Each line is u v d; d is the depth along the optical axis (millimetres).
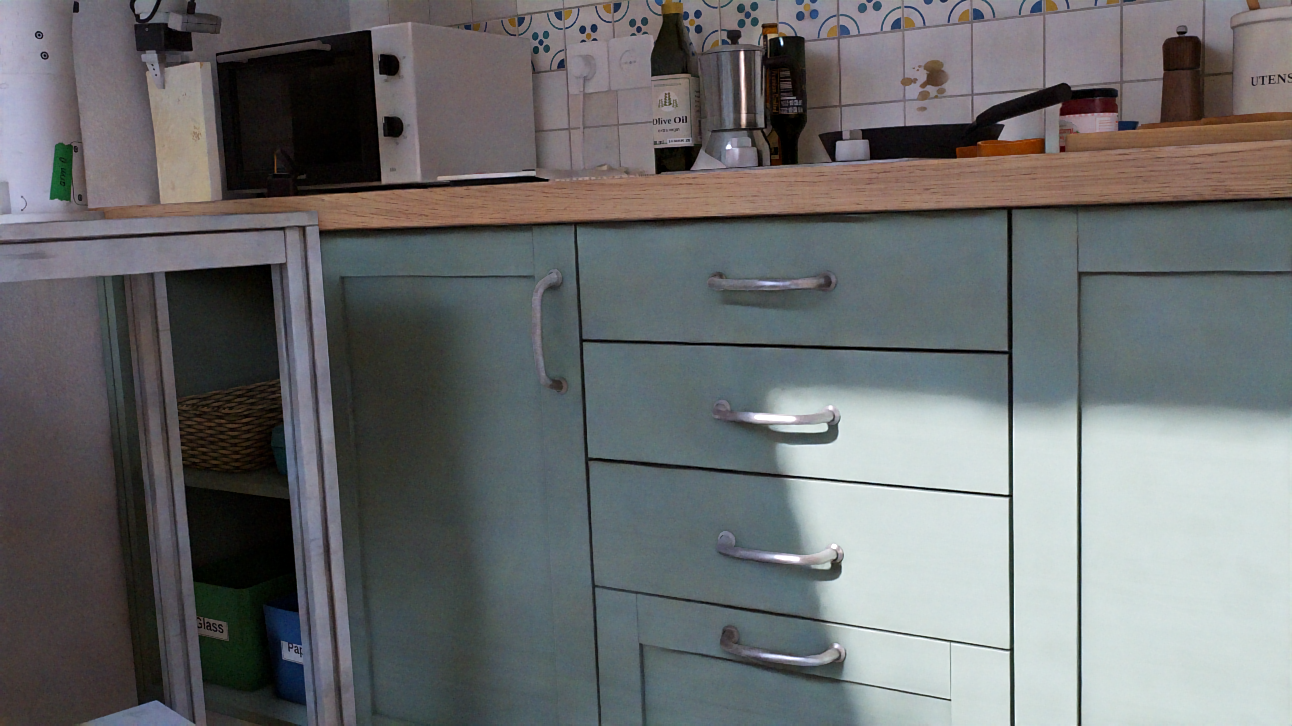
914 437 1241
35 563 1872
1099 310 1138
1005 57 1719
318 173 1985
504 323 1515
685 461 1391
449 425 1585
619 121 2069
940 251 1202
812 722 1356
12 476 1837
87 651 1950
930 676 1266
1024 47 1703
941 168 1166
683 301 1365
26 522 1858
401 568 1664
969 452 1213
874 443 1265
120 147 1971
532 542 1536
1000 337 1182
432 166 1897
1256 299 1067
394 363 1622
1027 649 1207
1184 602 1131
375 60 1891
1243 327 1075
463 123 1955
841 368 1274
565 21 2101
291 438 1357
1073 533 1169
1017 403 1181
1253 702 1110
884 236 1231
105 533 1970
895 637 1281
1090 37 1656
